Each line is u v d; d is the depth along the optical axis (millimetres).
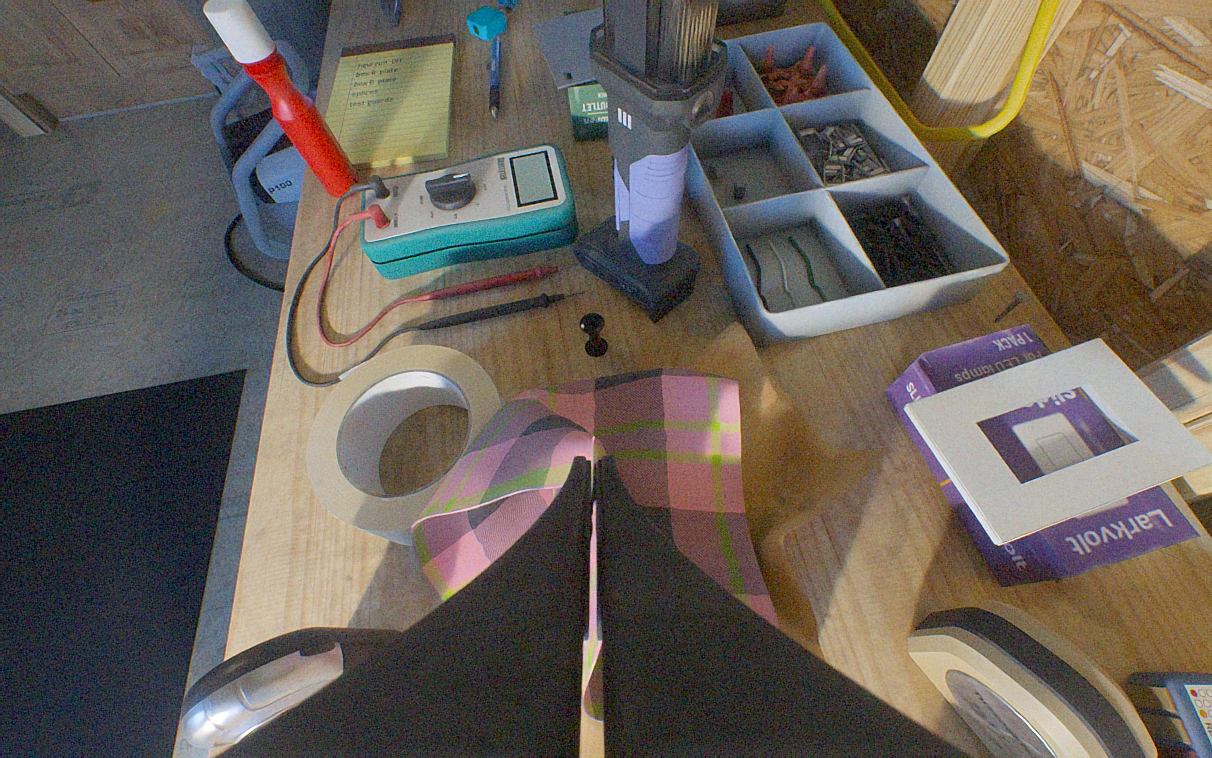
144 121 2001
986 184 503
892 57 602
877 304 338
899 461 318
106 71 1861
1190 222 344
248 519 328
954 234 370
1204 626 266
